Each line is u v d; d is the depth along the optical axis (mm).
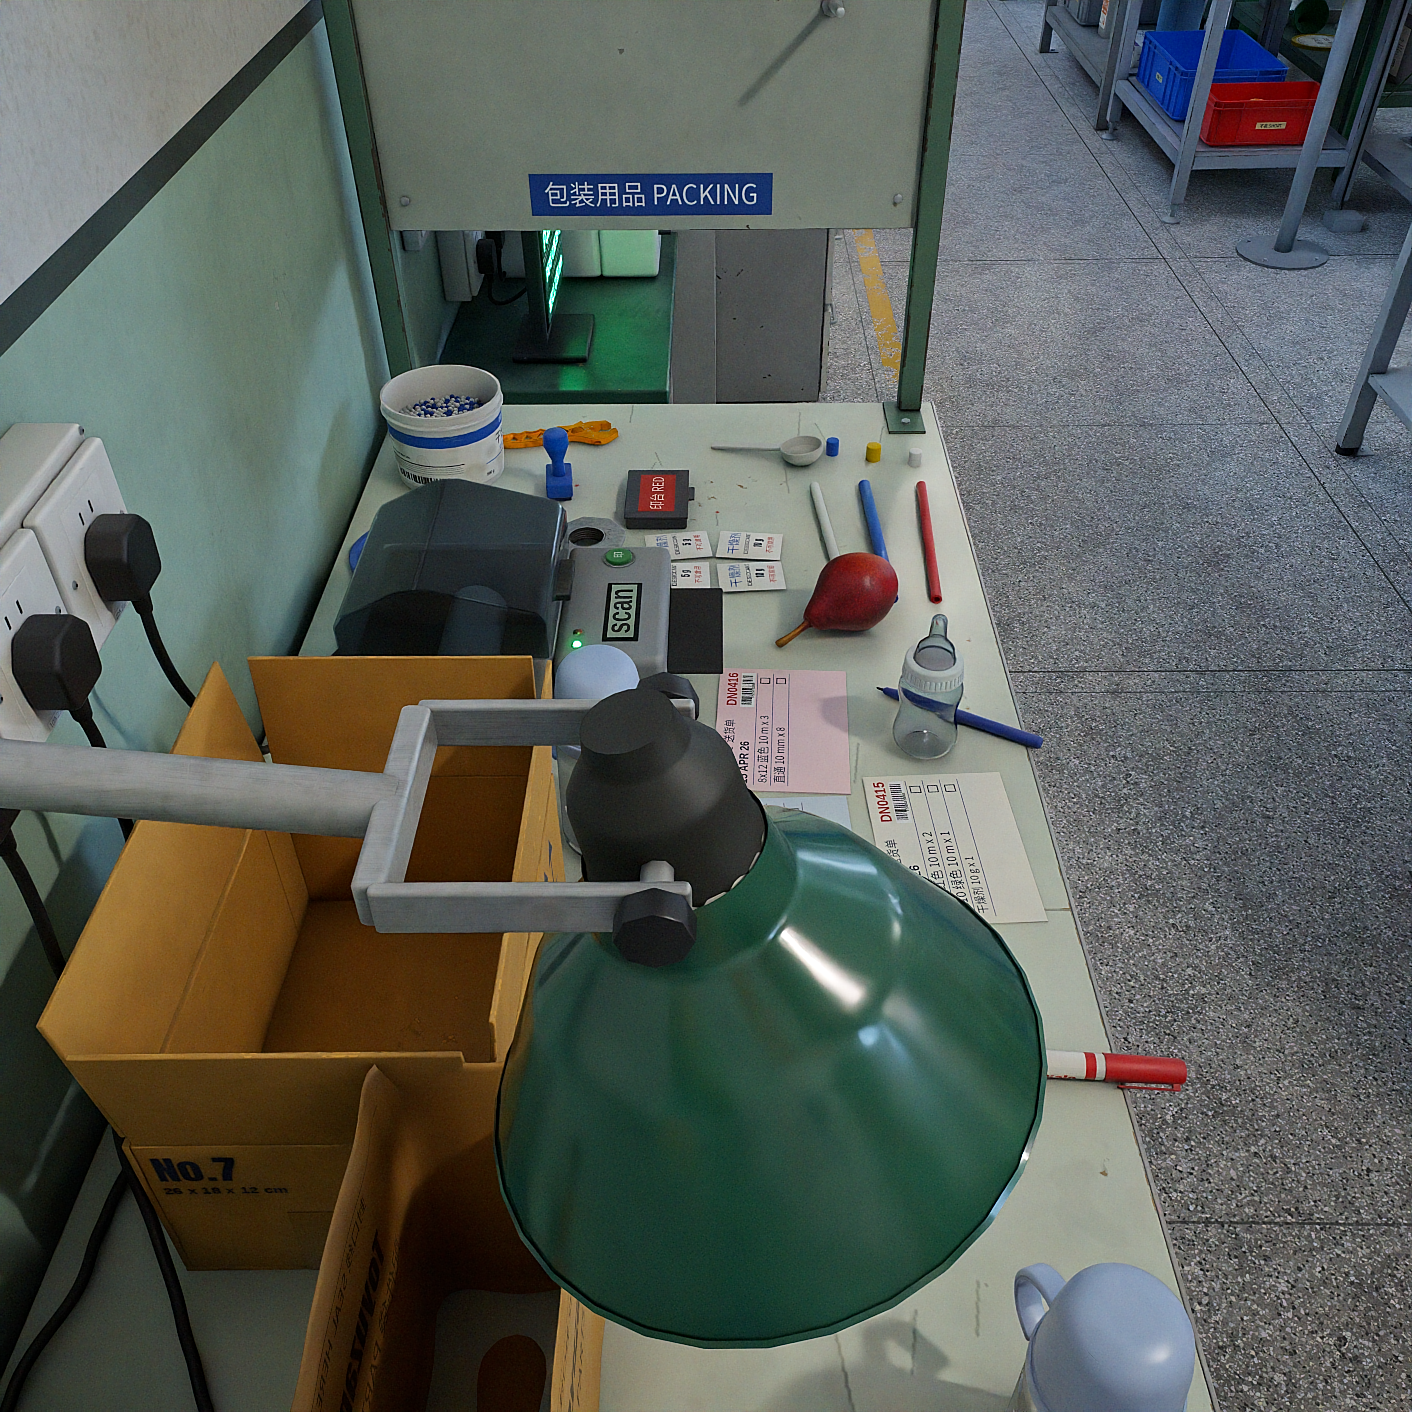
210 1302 684
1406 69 4439
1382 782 2139
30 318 707
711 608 1060
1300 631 2456
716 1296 310
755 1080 299
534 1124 336
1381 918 1918
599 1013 314
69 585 655
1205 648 2418
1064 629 2467
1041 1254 700
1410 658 2390
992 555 2663
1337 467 2921
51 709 618
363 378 1363
